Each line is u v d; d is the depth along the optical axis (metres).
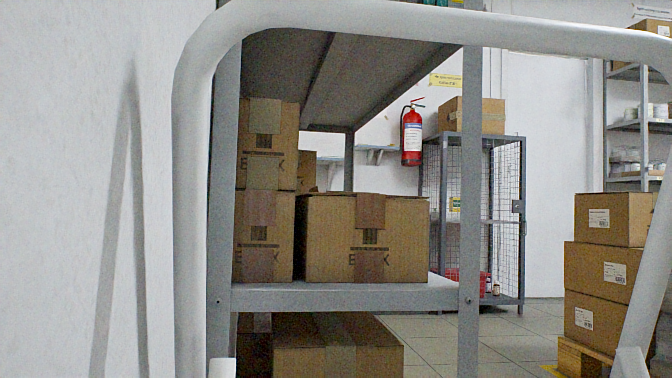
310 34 0.793
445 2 0.725
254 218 0.673
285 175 0.689
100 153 0.209
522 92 3.564
